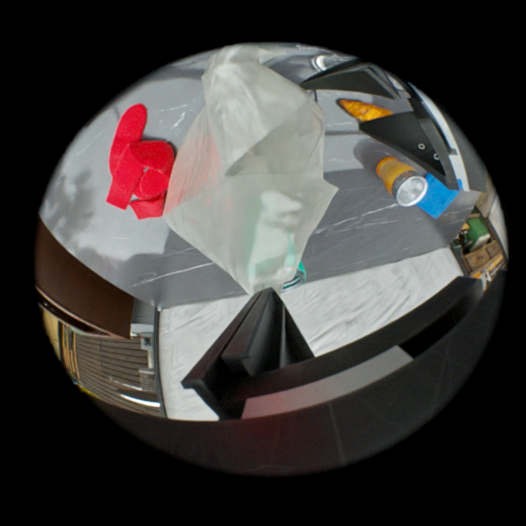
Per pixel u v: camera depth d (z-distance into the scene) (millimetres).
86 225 312
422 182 260
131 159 225
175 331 728
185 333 717
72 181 198
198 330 727
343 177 345
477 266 901
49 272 363
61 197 207
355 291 709
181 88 150
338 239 529
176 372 623
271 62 133
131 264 482
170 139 226
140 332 1170
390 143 101
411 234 558
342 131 254
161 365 649
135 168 243
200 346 688
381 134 107
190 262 523
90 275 671
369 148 283
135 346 1495
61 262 461
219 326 716
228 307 755
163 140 224
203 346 689
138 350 1468
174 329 735
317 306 700
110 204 294
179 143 238
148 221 364
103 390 1133
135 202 307
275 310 87
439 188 354
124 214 329
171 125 205
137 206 317
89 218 300
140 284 589
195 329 730
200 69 125
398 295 646
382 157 300
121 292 906
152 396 853
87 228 321
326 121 237
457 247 885
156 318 750
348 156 301
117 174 238
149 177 269
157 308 779
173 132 217
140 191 289
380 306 643
